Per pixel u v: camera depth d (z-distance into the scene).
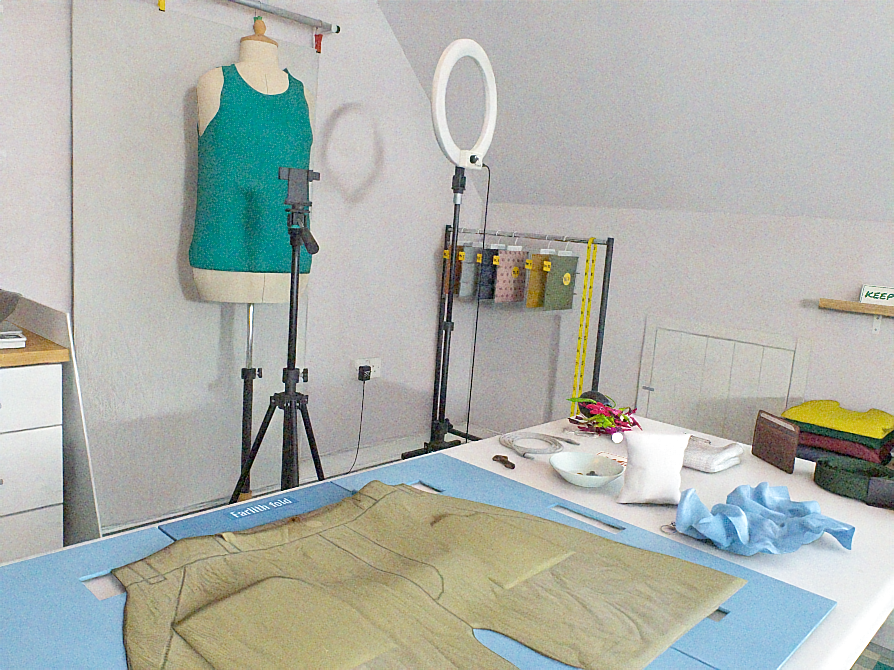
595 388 2.785
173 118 2.262
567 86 2.648
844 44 1.984
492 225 3.467
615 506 0.958
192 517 0.813
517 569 0.731
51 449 1.644
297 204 1.594
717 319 2.738
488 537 0.780
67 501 1.868
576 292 3.164
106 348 2.226
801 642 0.650
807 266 2.507
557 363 3.256
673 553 0.812
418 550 0.752
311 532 0.781
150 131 2.215
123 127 2.159
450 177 3.315
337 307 2.960
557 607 0.669
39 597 0.630
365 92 2.890
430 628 0.620
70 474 1.805
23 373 1.577
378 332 3.145
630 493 0.955
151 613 0.612
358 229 2.974
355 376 3.043
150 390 2.347
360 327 3.066
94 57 2.071
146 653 0.559
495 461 1.104
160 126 2.235
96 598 0.635
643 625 0.648
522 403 3.407
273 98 2.026
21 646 0.561
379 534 0.795
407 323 3.263
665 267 2.870
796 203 2.479
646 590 0.713
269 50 2.064
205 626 0.590
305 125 2.106
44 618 0.600
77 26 2.026
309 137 2.131
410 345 3.299
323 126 2.771
